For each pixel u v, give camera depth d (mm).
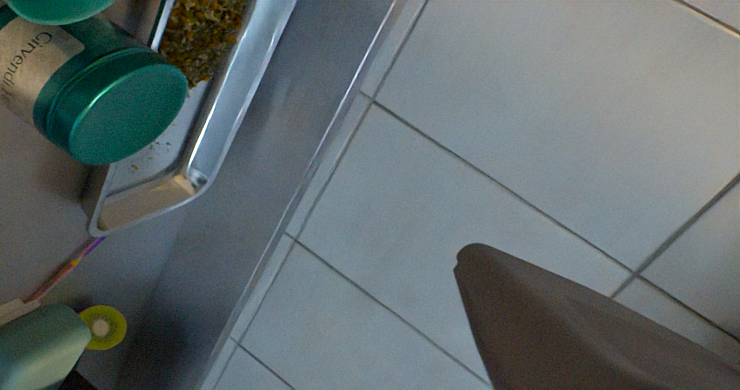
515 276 57
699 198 586
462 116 663
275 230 812
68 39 483
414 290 773
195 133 761
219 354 990
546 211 658
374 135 720
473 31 626
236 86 721
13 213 651
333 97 701
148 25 575
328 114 712
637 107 582
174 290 949
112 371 1067
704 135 566
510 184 665
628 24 562
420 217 731
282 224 810
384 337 822
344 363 872
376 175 738
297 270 850
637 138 592
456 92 657
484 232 700
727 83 544
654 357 54
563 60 597
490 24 616
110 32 497
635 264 635
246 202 818
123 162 709
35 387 447
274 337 919
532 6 593
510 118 640
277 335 914
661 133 581
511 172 660
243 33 690
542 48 602
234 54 704
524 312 51
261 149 775
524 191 661
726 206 578
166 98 523
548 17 590
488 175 674
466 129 666
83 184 693
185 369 1005
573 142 620
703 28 538
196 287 923
